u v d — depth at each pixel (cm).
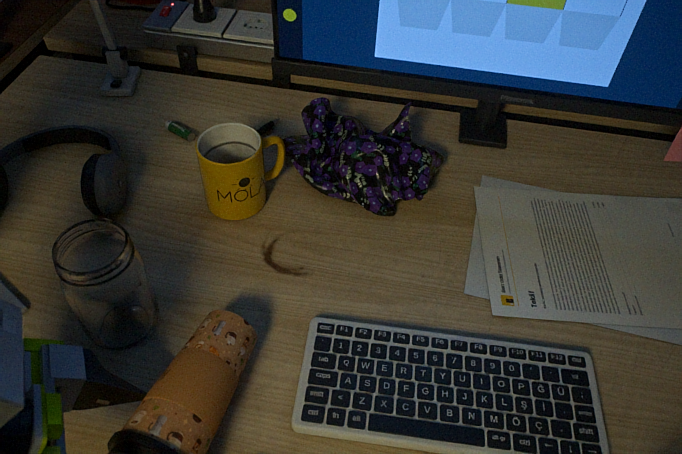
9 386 35.0
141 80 93.2
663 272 69.4
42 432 40.2
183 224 72.4
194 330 62.1
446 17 56.3
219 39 92.6
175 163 80.0
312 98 91.4
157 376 58.3
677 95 57.8
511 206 76.2
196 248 69.8
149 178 77.8
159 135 84.0
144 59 96.8
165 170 79.0
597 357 61.5
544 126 88.5
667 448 55.1
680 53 54.7
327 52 61.6
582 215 75.5
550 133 87.4
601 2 52.6
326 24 59.2
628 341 63.0
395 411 55.1
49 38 97.4
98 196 68.0
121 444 46.3
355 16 58.0
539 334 63.2
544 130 87.8
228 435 54.5
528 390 56.8
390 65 61.3
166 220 72.8
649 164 83.3
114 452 46.3
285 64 63.5
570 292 66.9
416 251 70.7
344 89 93.8
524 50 57.3
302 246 70.6
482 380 57.4
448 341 60.5
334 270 68.3
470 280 67.8
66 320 62.4
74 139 81.3
